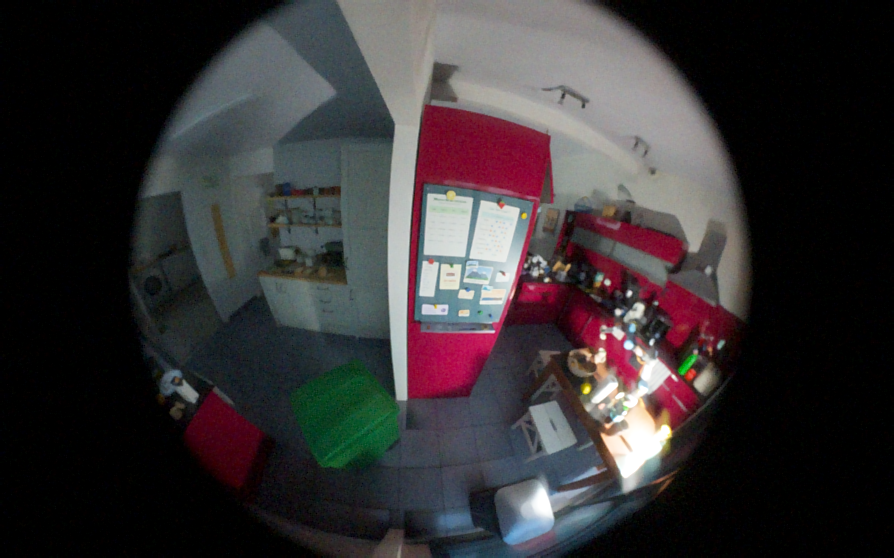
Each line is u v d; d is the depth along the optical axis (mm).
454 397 1549
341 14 195
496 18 336
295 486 539
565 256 2871
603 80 485
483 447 1102
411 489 758
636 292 1589
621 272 1965
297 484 559
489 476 868
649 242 1336
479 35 485
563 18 216
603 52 291
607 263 2232
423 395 1484
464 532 473
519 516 340
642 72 251
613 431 555
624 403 648
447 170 717
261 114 696
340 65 464
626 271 1880
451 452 1060
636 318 1532
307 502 469
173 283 1508
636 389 708
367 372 992
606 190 2178
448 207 777
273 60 292
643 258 1480
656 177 1269
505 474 873
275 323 1985
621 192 1898
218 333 1437
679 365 770
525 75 798
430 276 920
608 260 2214
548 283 2339
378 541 361
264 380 1226
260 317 1990
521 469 895
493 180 748
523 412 1405
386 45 176
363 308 1898
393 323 1027
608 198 2160
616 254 1908
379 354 1957
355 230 1519
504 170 730
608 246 2146
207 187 1153
